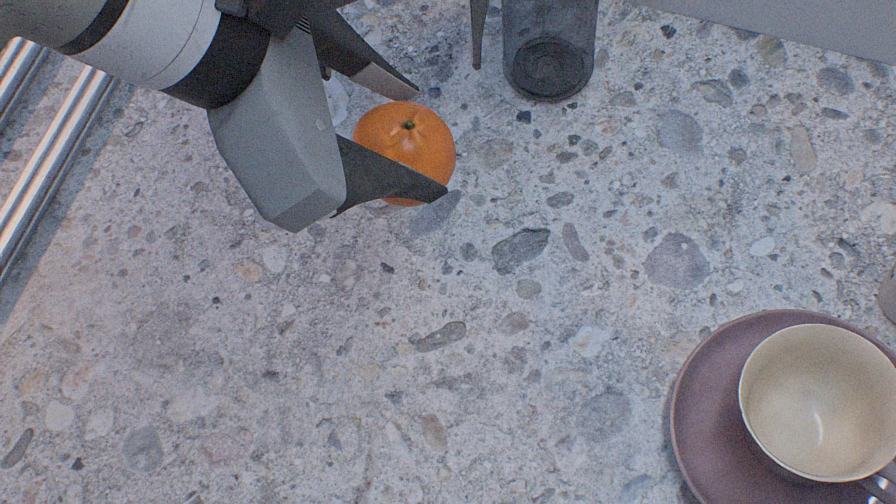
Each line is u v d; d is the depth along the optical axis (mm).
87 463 667
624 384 664
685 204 717
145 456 667
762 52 768
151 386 688
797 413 634
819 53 764
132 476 661
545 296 695
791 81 755
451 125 761
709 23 784
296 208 457
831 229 701
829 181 717
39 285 728
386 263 715
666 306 685
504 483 641
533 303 693
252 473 656
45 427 681
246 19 439
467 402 666
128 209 750
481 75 778
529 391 666
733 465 630
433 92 775
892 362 640
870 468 563
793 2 736
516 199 729
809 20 746
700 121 746
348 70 560
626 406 657
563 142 747
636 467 640
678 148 738
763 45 771
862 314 672
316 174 448
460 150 751
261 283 715
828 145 730
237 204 745
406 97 595
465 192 735
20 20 380
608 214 719
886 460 562
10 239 723
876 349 590
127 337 705
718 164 729
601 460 643
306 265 719
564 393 664
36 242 743
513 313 691
